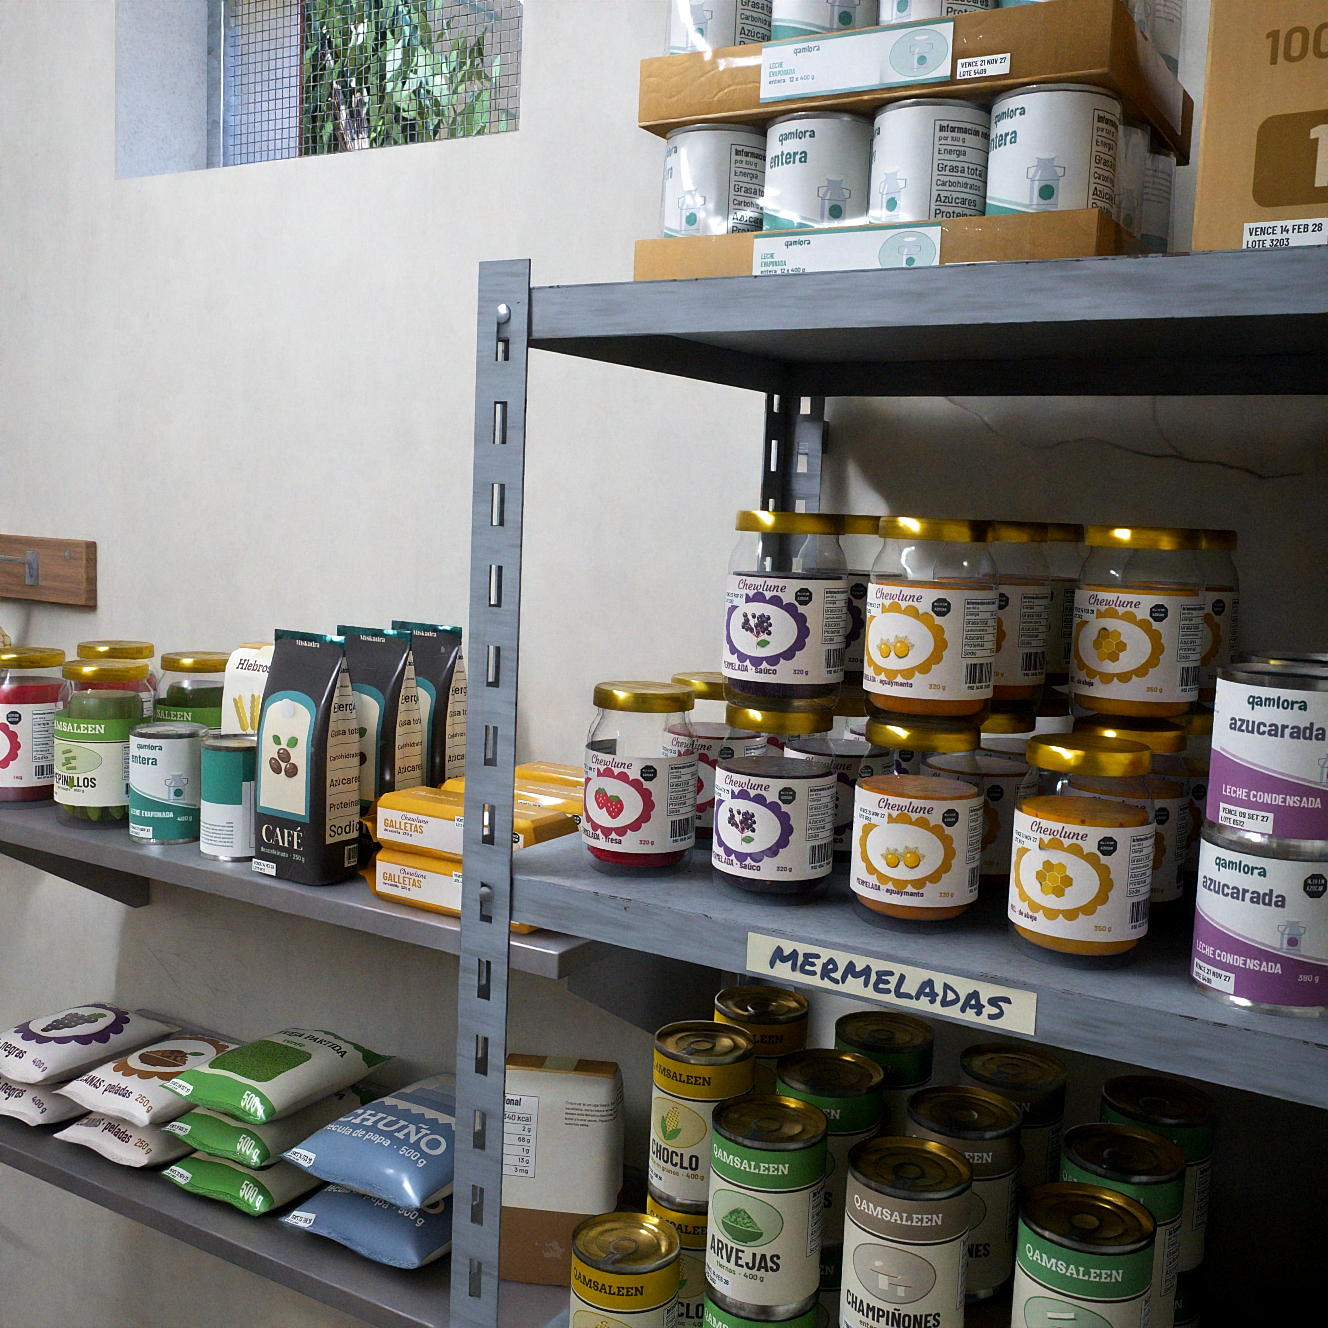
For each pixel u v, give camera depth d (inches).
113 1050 61.75
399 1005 61.41
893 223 32.79
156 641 67.92
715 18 35.02
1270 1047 26.36
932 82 32.12
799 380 48.39
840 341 41.70
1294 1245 43.19
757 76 34.29
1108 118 31.31
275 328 62.55
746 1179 34.07
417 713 52.48
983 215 33.18
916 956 30.03
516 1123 48.97
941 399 47.15
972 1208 35.09
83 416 69.58
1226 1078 26.80
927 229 32.33
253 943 65.84
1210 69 29.15
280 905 49.08
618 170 52.98
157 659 67.97
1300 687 26.68
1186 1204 36.41
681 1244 37.44
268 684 50.32
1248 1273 43.94
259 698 55.47
